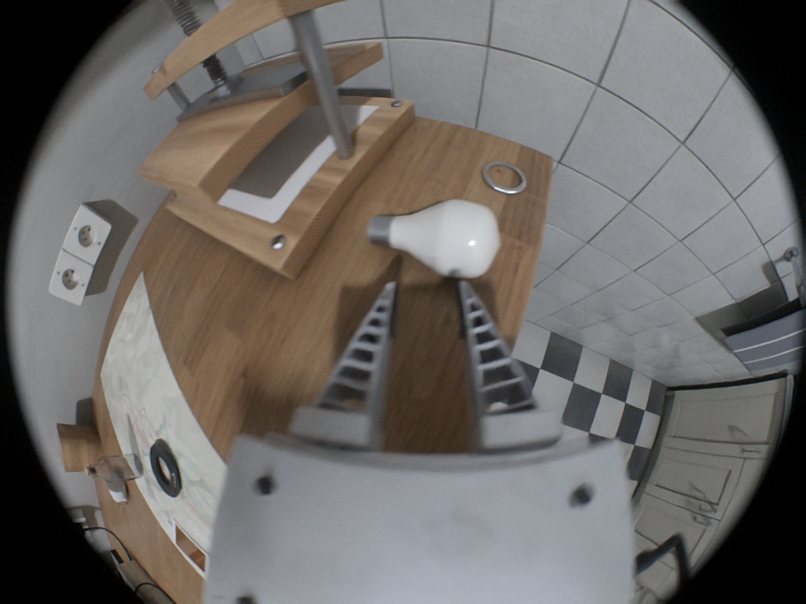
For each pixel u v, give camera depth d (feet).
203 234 0.766
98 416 0.498
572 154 0.876
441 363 0.549
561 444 0.186
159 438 0.491
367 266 0.644
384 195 0.722
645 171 0.663
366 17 0.580
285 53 0.834
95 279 0.591
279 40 0.729
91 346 0.585
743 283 0.456
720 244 0.521
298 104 0.441
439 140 0.802
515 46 0.534
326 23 0.625
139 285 0.736
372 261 0.648
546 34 0.418
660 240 0.893
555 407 2.741
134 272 0.780
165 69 0.247
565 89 0.602
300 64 0.415
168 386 0.561
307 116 0.801
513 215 0.666
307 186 0.641
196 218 0.673
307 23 0.244
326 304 0.618
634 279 1.311
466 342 0.342
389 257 0.648
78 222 0.354
